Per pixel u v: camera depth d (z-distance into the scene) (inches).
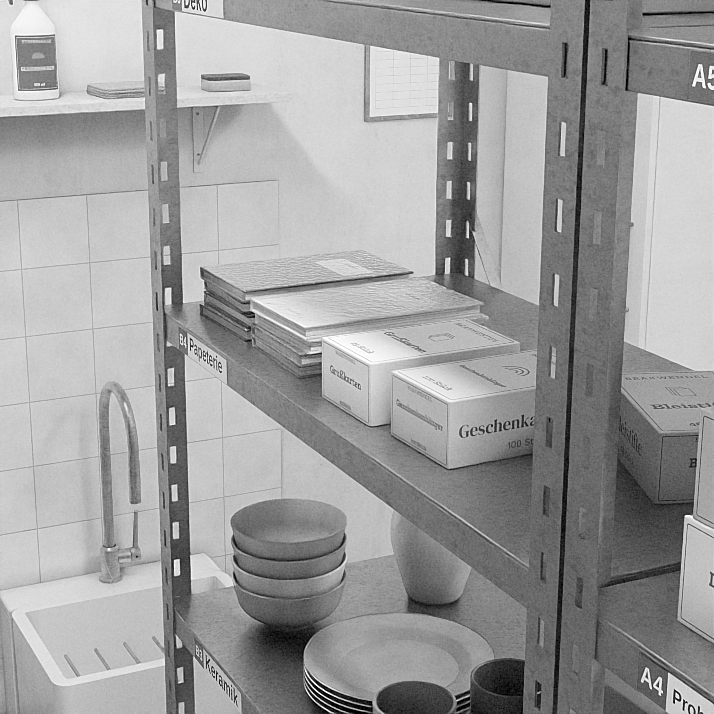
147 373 135.29
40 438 132.40
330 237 140.22
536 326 67.41
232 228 135.30
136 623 135.10
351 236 141.16
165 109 68.42
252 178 135.25
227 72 131.65
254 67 132.63
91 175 128.65
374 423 54.15
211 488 141.14
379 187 141.13
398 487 49.62
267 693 65.87
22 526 133.78
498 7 45.10
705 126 126.98
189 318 68.45
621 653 38.99
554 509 40.85
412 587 74.21
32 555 134.91
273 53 133.07
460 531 46.11
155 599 135.35
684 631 38.87
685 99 33.97
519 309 70.28
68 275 129.70
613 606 40.25
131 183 130.40
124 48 127.08
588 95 37.11
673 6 42.37
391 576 77.52
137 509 138.32
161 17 67.25
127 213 130.60
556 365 39.89
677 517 46.20
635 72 35.49
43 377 131.07
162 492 72.77
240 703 66.48
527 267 144.47
